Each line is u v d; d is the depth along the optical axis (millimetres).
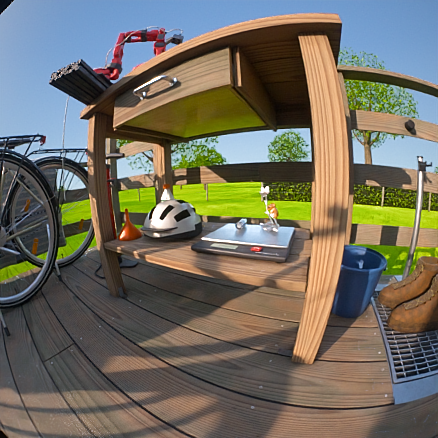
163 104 384
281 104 646
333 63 223
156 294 734
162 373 358
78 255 1006
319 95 254
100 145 572
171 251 546
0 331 234
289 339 473
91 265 975
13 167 392
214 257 497
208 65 318
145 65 348
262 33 246
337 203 285
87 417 163
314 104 262
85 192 1236
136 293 730
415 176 570
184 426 216
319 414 217
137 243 623
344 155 263
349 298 491
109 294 698
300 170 817
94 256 1122
